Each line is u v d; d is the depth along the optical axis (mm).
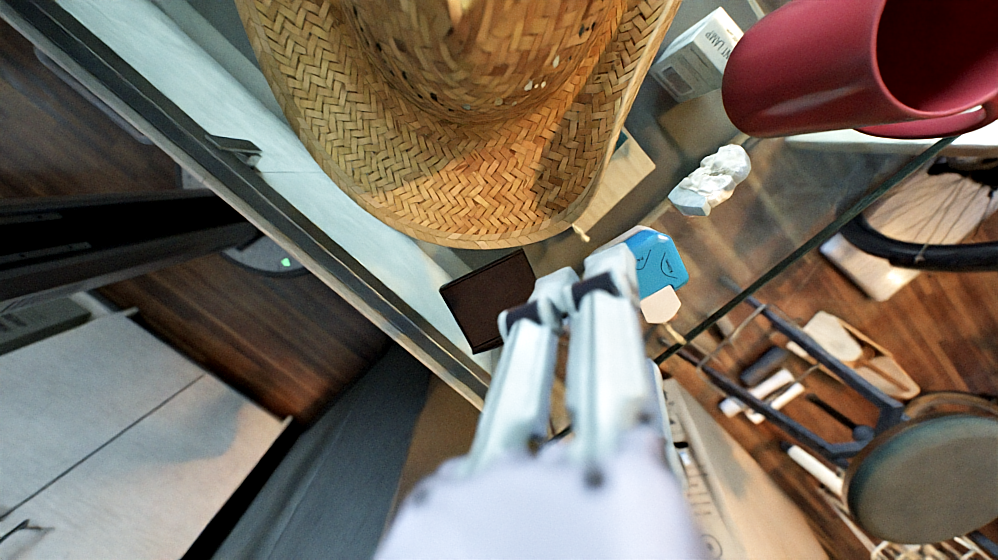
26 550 794
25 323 1122
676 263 238
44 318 1168
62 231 560
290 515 721
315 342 1421
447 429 595
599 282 101
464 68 138
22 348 1031
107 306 1348
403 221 261
